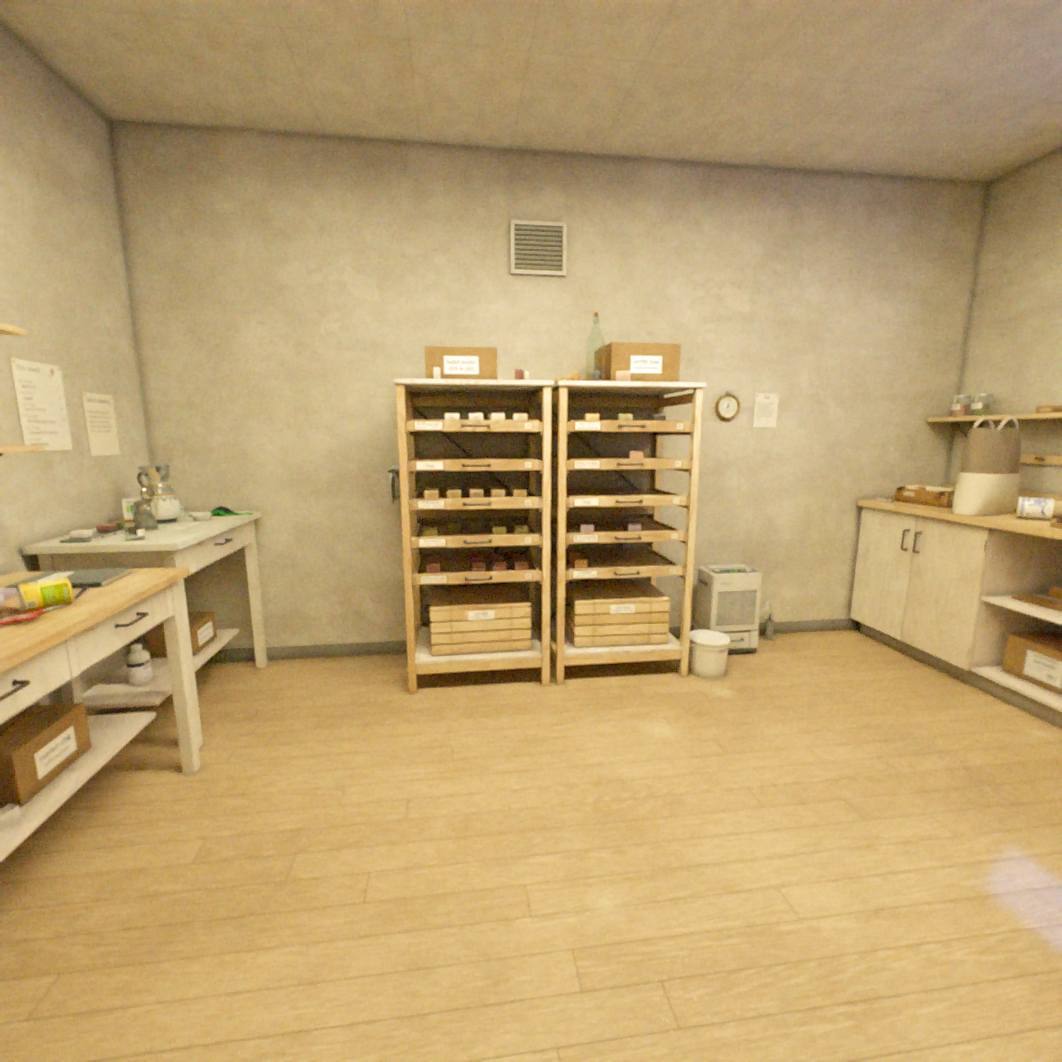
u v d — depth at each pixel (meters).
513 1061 1.094
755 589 3.068
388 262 2.789
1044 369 2.871
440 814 1.811
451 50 2.065
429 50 2.065
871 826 1.754
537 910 1.443
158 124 2.550
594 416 2.615
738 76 2.215
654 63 2.138
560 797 1.896
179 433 2.799
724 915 1.428
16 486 1.937
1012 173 3.008
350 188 2.706
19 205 1.982
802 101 2.381
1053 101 2.382
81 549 1.966
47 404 2.090
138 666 2.254
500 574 2.619
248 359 2.781
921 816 1.800
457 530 2.773
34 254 2.048
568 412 3.052
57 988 1.240
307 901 1.472
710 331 3.080
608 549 3.193
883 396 3.295
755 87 2.285
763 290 3.079
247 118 2.505
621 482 3.167
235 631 2.900
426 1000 1.213
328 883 1.531
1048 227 2.835
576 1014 1.183
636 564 2.865
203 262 2.676
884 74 2.204
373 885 1.524
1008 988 1.238
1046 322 2.856
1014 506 2.753
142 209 2.602
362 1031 1.150
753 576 3.055
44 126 2.116
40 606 1.469
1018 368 3.002
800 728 2.344
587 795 1.907
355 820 1.783
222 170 2.618
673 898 1.481
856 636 3.426
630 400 3.047
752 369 3.153
